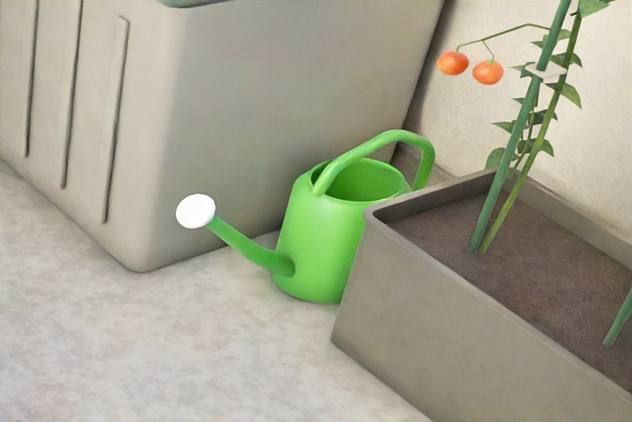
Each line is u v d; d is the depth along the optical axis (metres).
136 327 1.411
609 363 1.208
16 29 1.500
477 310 1.240
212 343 1.410
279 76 1.411
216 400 1.330
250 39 1.338
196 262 1.535
